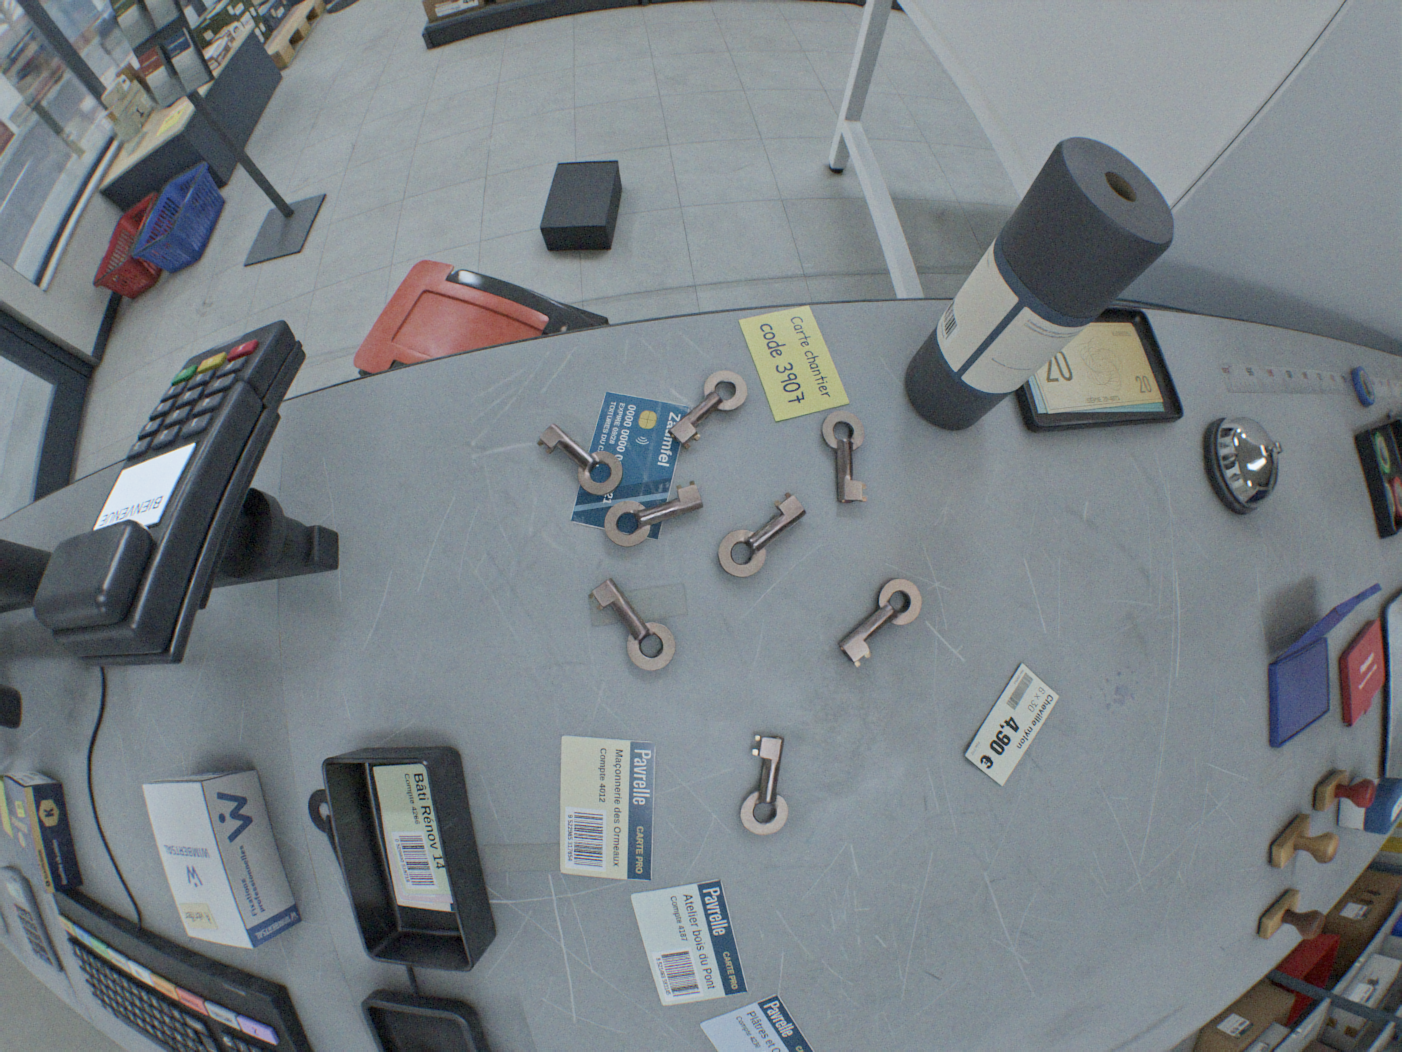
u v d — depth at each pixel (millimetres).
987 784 293
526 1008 263
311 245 1468
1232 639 306
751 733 302
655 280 1399
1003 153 651
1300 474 334
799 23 1699
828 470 332
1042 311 201
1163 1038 231
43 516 331
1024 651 309
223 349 212
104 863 261
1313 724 285
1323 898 239
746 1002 266
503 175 1497
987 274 219
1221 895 260
